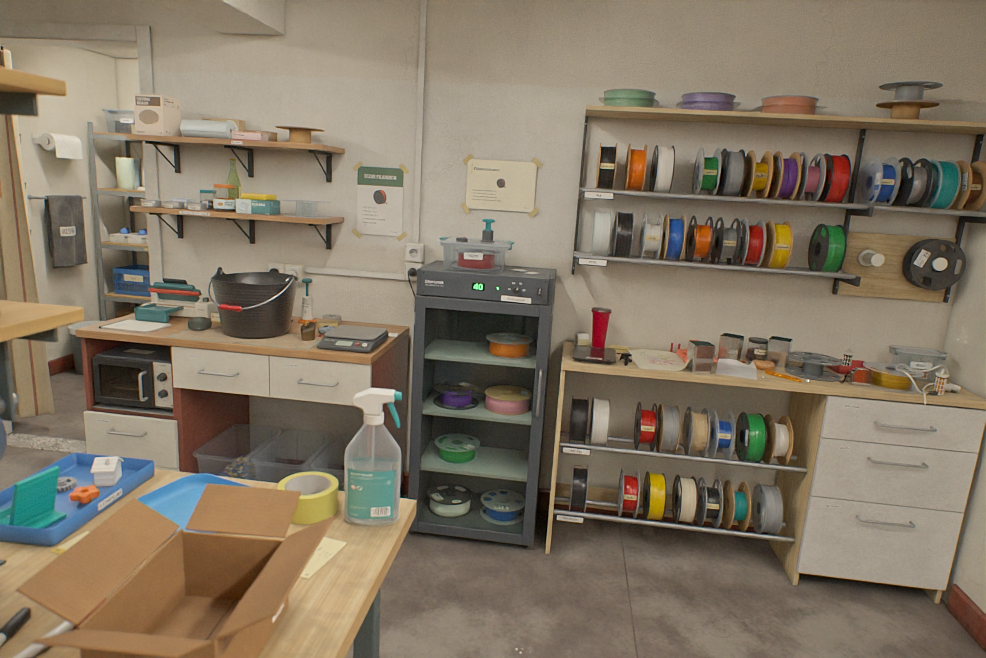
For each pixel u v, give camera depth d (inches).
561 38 101.05
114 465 45.60
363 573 37.47
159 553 31.47
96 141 185.16
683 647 83.74
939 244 96.05
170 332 98.18
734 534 100.61
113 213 194.47
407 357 113.07
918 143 97.36
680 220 98.31
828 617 91.70
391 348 101.98
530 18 101.06
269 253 114.90
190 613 32.96
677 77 99.96
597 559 102.82
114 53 182.22
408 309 113.57
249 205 104.48
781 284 104.24
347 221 111.77
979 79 94.55
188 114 111.64
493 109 104.64
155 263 117.67
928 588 96.65
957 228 98.57
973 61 94.18
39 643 23.19
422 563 98.86
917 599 97.27
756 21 96.90
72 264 174.66
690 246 100.41
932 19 93.78
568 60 101.58
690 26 98.25
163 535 32.41
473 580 95.35
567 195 105.87
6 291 132.71
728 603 93.53
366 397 41.25
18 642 30.48
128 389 103.36
